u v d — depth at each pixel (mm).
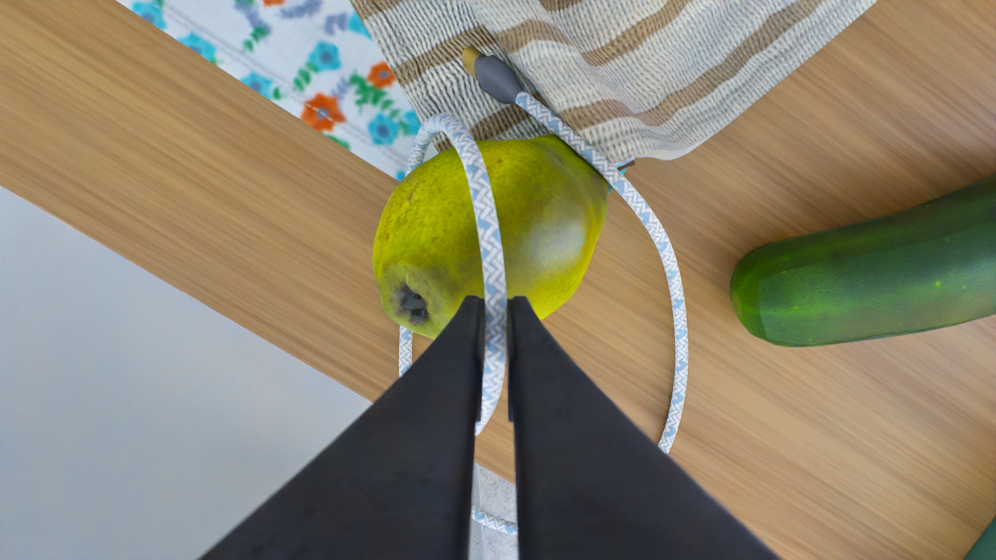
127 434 514
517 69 232
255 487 516
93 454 494
